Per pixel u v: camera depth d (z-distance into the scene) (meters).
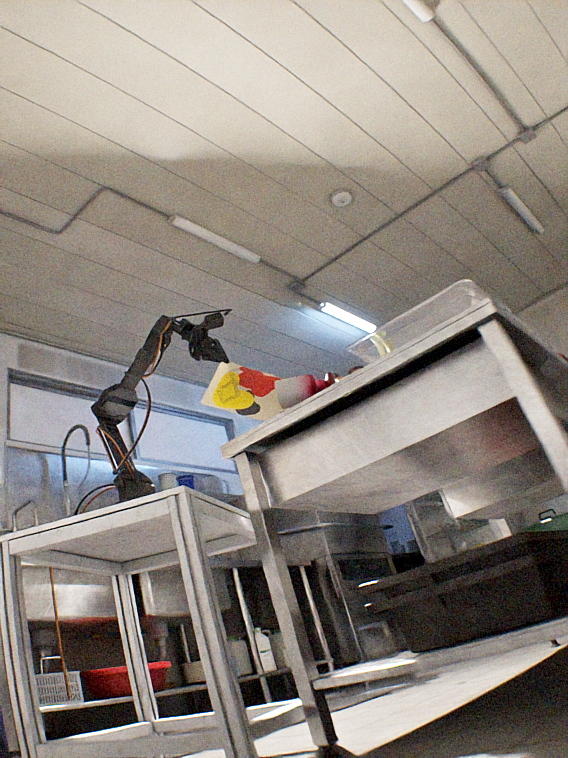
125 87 2.123
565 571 1.090
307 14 1.983
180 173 2.601
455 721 1.072
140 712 1.287
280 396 1.287
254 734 0.857
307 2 1.933
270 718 0.940
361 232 3.254
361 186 2.929
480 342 1.112
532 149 2.882
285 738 1.373
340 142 2.626
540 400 0.949
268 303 3.686
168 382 4.186
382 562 3.455
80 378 3.585
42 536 1.135
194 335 1.477
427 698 1.577
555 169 3.055
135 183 2.593
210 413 4.320
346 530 3.383
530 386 0.969
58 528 1.132
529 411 0.957
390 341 1.626
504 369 1.011
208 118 2.356
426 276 3.780
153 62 2.048
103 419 1.543
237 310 3.683
